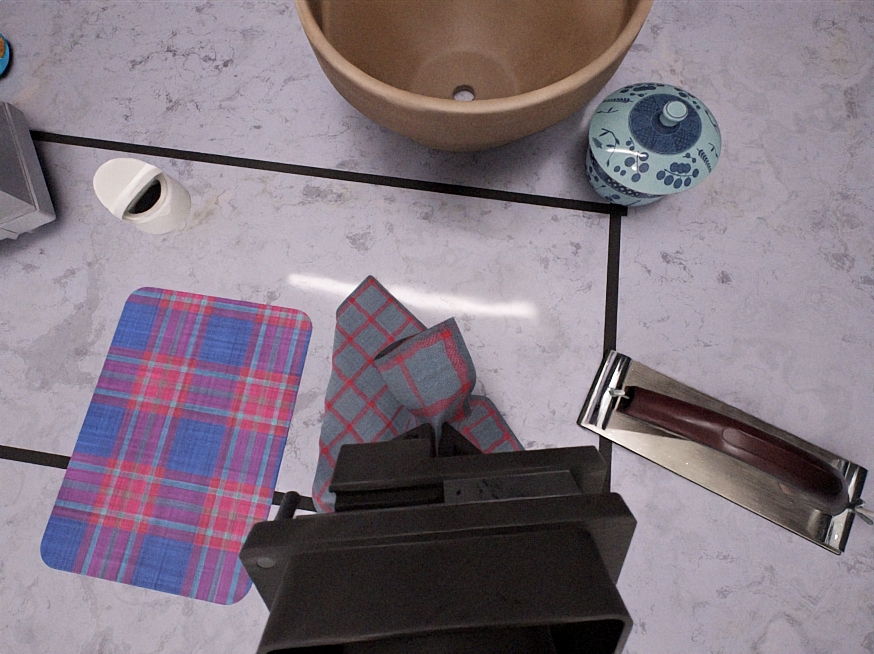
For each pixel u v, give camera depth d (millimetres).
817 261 318
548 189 344
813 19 371
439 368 138
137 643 279
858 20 368
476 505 87
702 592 270
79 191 365
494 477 98
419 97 220
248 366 318
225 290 336
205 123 376
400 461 103
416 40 356
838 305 310
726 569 272
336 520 86
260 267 339
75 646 280
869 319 306
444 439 145
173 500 298
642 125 267
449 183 349
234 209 353
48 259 350
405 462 102
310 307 329
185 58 394
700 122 266
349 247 340
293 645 67
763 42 368
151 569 287
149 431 310
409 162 356
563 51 315
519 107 218
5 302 343
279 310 328
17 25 413
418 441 110
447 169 353
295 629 68
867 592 266
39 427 317
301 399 312
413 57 359
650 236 330
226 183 360
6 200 309
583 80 219
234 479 299
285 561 84
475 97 358
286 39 394
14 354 331
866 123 344
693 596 270
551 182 345
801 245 322
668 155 262
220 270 340
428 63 368
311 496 295
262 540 82
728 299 315
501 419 298
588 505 86
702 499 283
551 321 317
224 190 358
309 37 237
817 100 351
